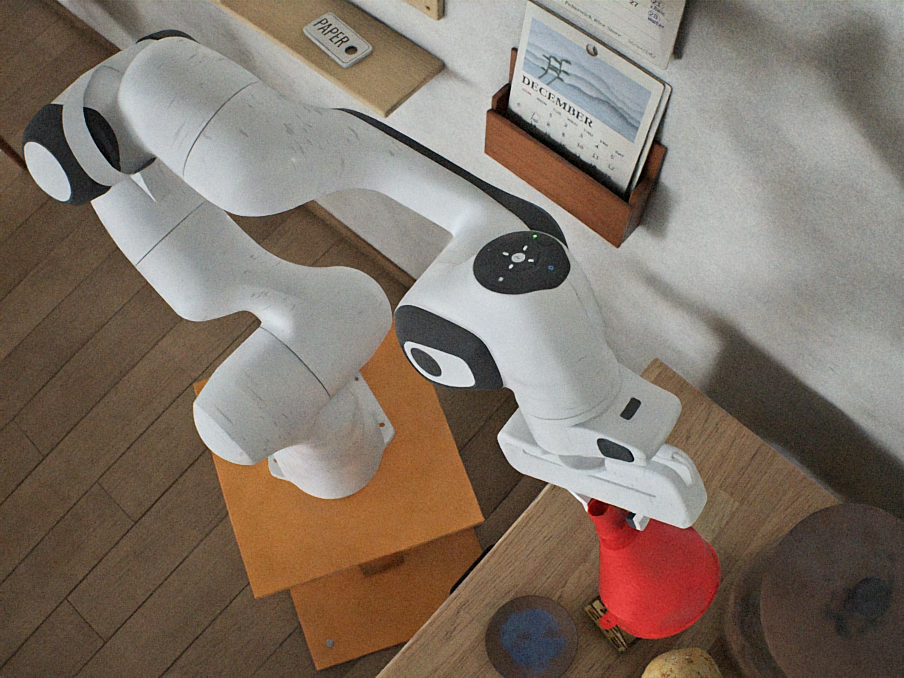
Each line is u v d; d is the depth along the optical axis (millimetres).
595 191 1253
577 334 653
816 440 1431
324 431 1014
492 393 2189
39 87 2577
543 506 1238
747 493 1246
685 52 995
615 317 1633
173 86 692
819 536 960
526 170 1343
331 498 1237
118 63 772
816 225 1054
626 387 716
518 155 1326
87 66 2607
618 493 776
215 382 905
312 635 1937
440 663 1149
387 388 1305
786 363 1332
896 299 1038
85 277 2304
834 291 1121
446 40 1329
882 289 1045
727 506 1238
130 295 2283
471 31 1265
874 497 1420
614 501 791
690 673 1069
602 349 683
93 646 1917
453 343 687
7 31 2685
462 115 1471
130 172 800
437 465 1261
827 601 921
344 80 1362
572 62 1141
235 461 914
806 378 1321
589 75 1137
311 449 1064
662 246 1347
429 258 2062
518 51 1197
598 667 1148
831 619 913
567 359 660
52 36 2666
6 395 2163
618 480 765
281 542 1212
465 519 1230
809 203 1034
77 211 2388
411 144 767
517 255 653
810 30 834
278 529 1220
